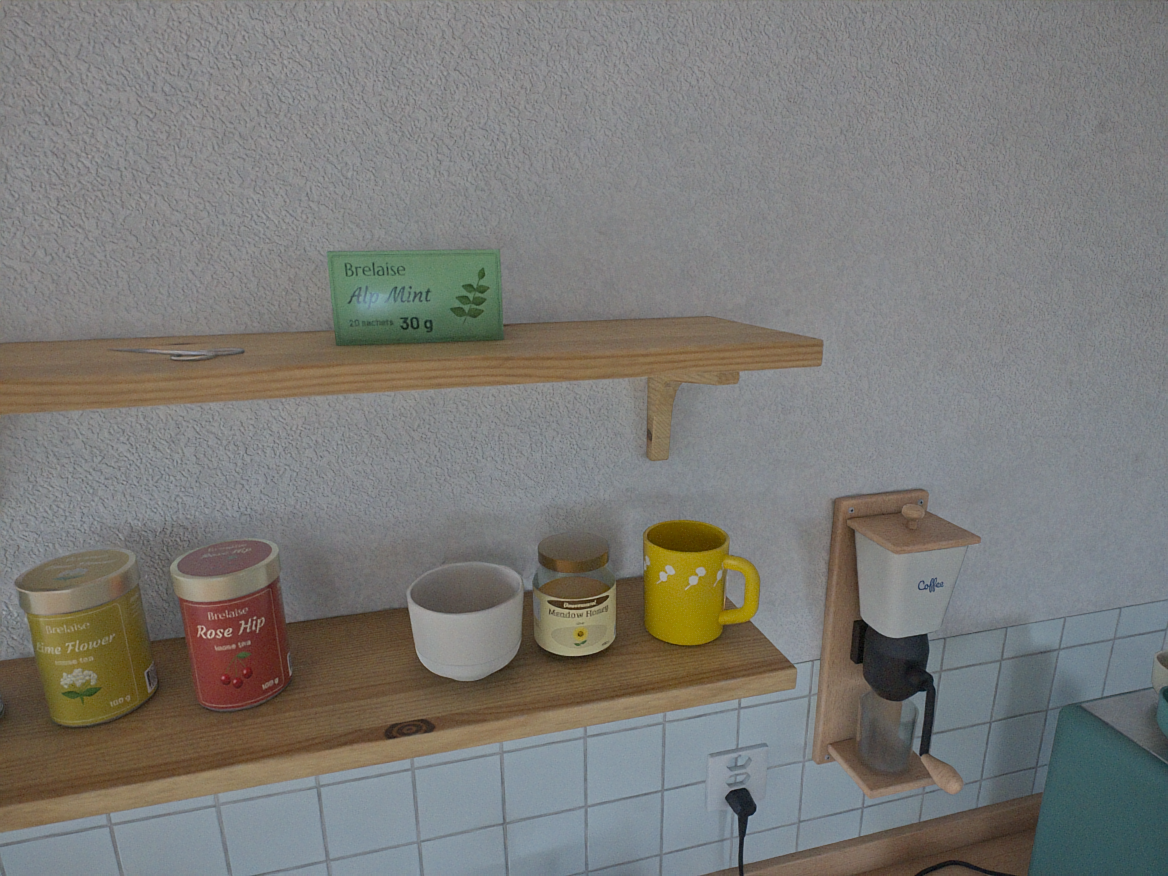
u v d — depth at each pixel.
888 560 0.766
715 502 0.799
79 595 0.525
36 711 0.573
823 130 0.719
